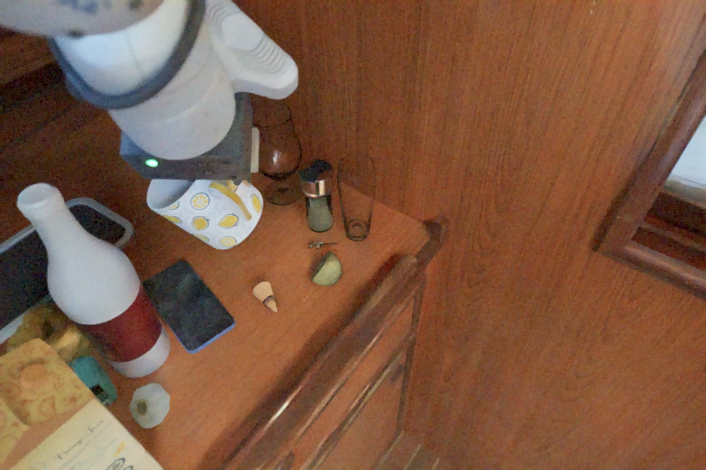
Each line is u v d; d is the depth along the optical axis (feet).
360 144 2.511
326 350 1.934
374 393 2.749
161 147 0.969
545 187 1.984
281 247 2.483
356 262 2.411
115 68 0.710
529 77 1.741
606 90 1.606
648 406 2.391
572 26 1.550
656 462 2.616
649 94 1.533
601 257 2.025
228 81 0.988
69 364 1.820
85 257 1.543
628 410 2.499
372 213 2.645
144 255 2.454
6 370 1.271
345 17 2.076
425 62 1.969
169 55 0.729
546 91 1.734
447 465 4.419
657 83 1.500
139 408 1.812
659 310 2.008
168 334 2.140
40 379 1.243
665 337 2.073
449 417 3.827
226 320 2.153
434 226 2.443
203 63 0.821
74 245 1.505
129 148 1.073
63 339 1.943
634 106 1.583
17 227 2.596
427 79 2.014
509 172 2.048
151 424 1.811
